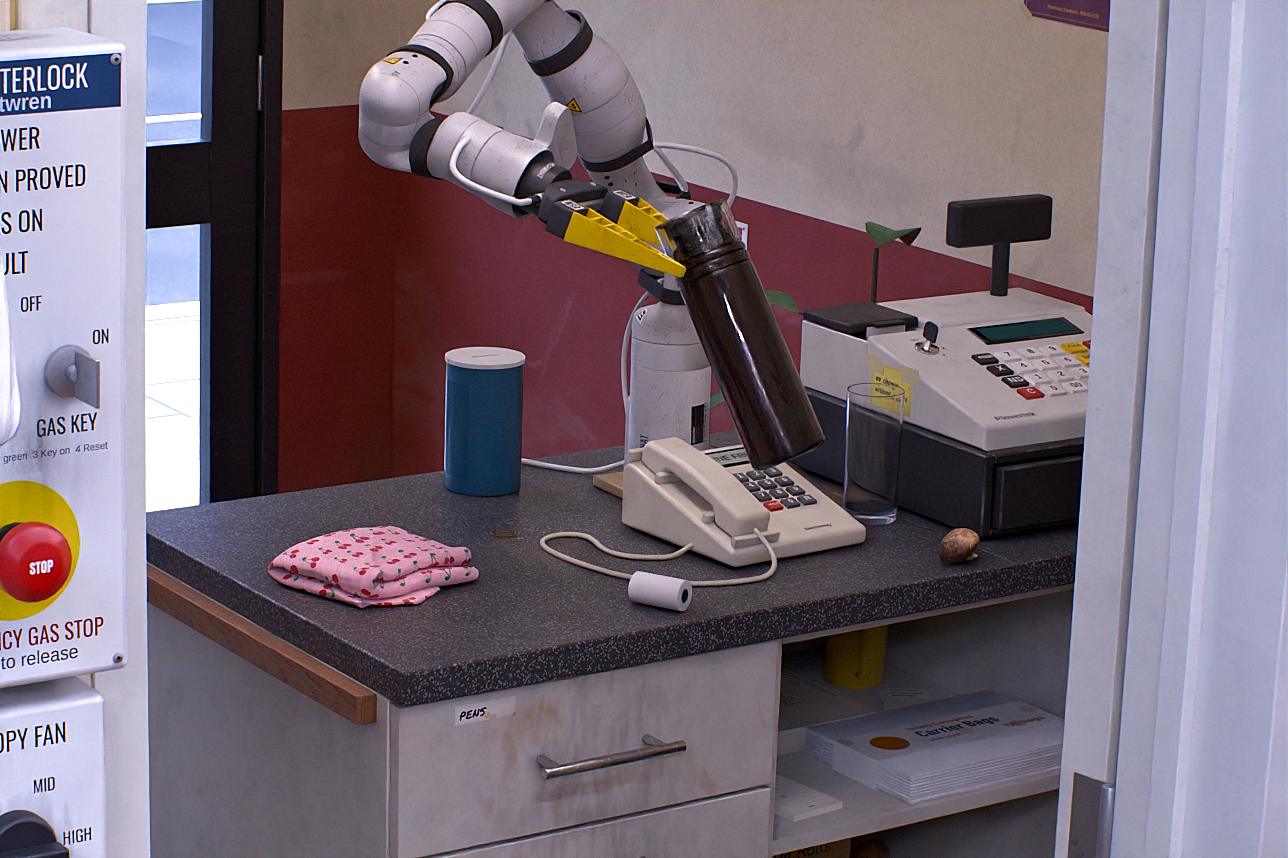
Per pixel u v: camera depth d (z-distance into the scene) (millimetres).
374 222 6198
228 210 6040
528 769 3344
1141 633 2401
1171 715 2365
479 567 3570
